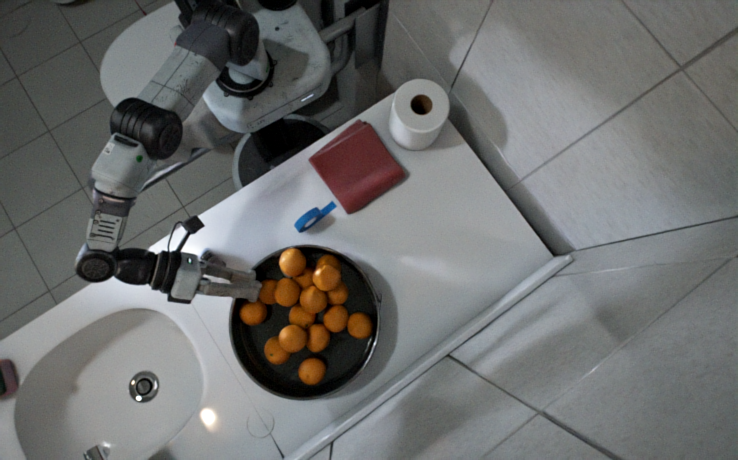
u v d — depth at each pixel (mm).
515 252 798
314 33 766
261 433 724
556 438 307
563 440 300
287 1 768
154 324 859
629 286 477
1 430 712
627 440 260
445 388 560
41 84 1677
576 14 491
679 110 449
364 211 804
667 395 274
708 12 371
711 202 480
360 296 772
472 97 799
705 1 368
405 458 441
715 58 388
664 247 519
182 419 821
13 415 721
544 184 758
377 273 782
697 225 523
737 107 396
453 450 390
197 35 580
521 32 586
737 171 433
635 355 341
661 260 487
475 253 795
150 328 859
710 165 455
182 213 1596
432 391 583
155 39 1225
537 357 461
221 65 608
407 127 736
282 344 684
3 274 1533
